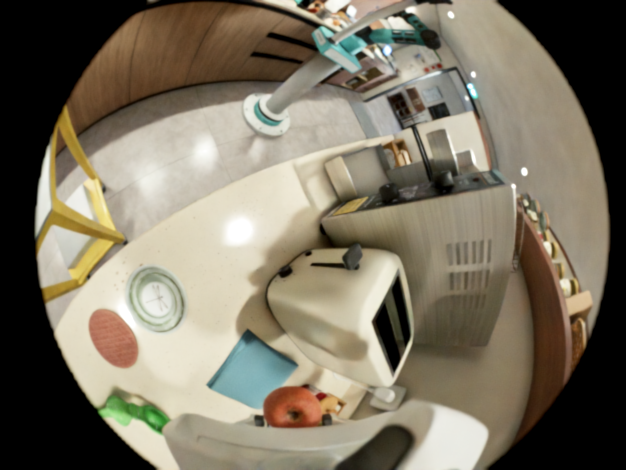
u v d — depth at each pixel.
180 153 0.829
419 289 0.315
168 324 0.159
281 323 0.281
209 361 0.198
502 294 0.200
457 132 0.727
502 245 0.178
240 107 1.148
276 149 1.397
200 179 0.939
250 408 0.216
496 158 1.971
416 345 0.478
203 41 0.443
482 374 0.245
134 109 0.503
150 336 0.140
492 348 0.289
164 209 0.762
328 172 0.420
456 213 0.211
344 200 0.436
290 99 1.088
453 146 0.786
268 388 0.236
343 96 2.397
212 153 0.998
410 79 2.185
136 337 0.121
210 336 0.212
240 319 0.255
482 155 0.692
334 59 0.693
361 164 0.493
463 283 0.248
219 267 0.245
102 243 0.350
